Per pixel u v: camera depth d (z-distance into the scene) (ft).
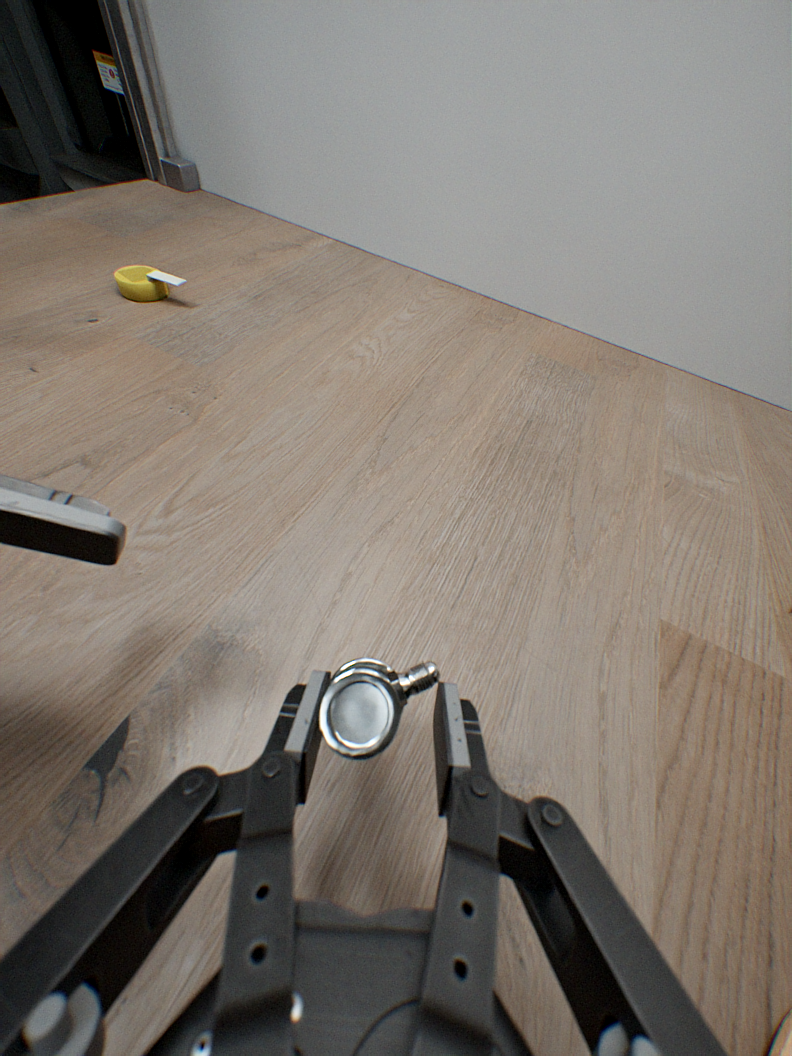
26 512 0.366
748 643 0.961
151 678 0.701
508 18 1.339
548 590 0.958
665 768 0.753
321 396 1.270
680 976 0.580
